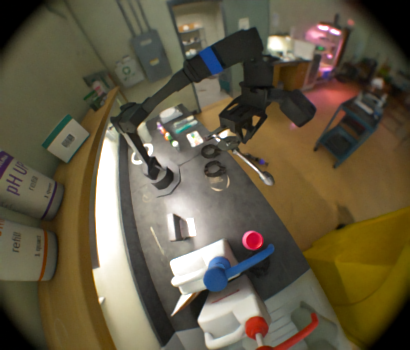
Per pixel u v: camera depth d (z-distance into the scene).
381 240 0.234
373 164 1.017
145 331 0.217
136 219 0.578
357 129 1.211
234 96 2.359
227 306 0.203
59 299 0.066
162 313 0.321
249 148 1.722
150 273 0.433
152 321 0.258
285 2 0.728
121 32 0.787
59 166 0.252
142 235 0.529
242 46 0.097
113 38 0.802
